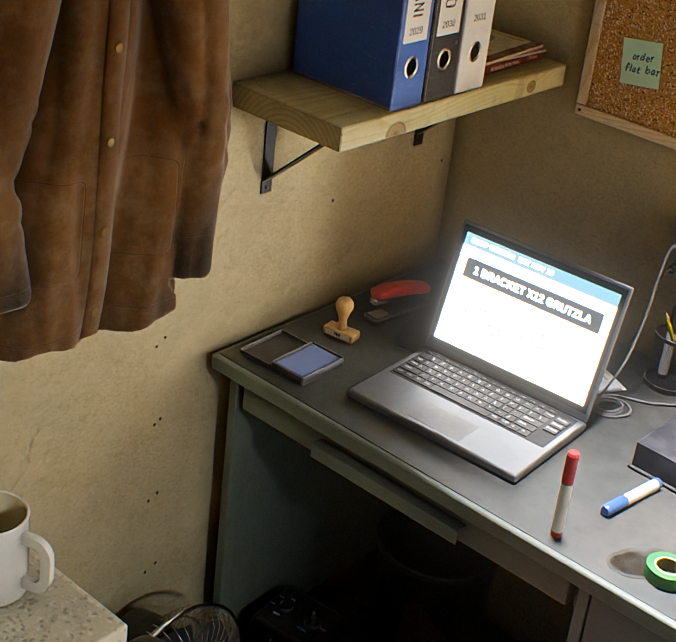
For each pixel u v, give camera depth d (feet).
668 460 6.695
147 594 7.918
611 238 8.015
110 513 7.375
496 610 9.497
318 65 6.937
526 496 6.529
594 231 8.082
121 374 7.019
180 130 6.107
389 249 8.525
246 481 7.917
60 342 6.063
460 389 7.259
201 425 7.708
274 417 7.361
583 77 7.784
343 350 7.615
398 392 7.157
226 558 8.059
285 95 6.735
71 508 7.111
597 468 6.826
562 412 7.169
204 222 6.380
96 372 6.867
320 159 7.633
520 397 7.250
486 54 7.171
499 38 7.861
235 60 6.794
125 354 6.985
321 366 7.329
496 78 7.411
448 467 6.676
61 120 5.563
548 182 8.210
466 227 7.487
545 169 8.199
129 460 7.331
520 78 7.483
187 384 7.471
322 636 8.085
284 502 8.320
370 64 6.699
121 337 6.913
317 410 7.012
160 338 7.150
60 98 5.523
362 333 7.822
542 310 7.227
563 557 6.134
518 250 7.307
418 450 6.782
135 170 6.146
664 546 6.294
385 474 6.891
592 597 6.184
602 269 8.118
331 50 6.849
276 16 6.906
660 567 6.123
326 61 6.892
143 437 7.349
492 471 6.663
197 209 6.312
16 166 5.377
